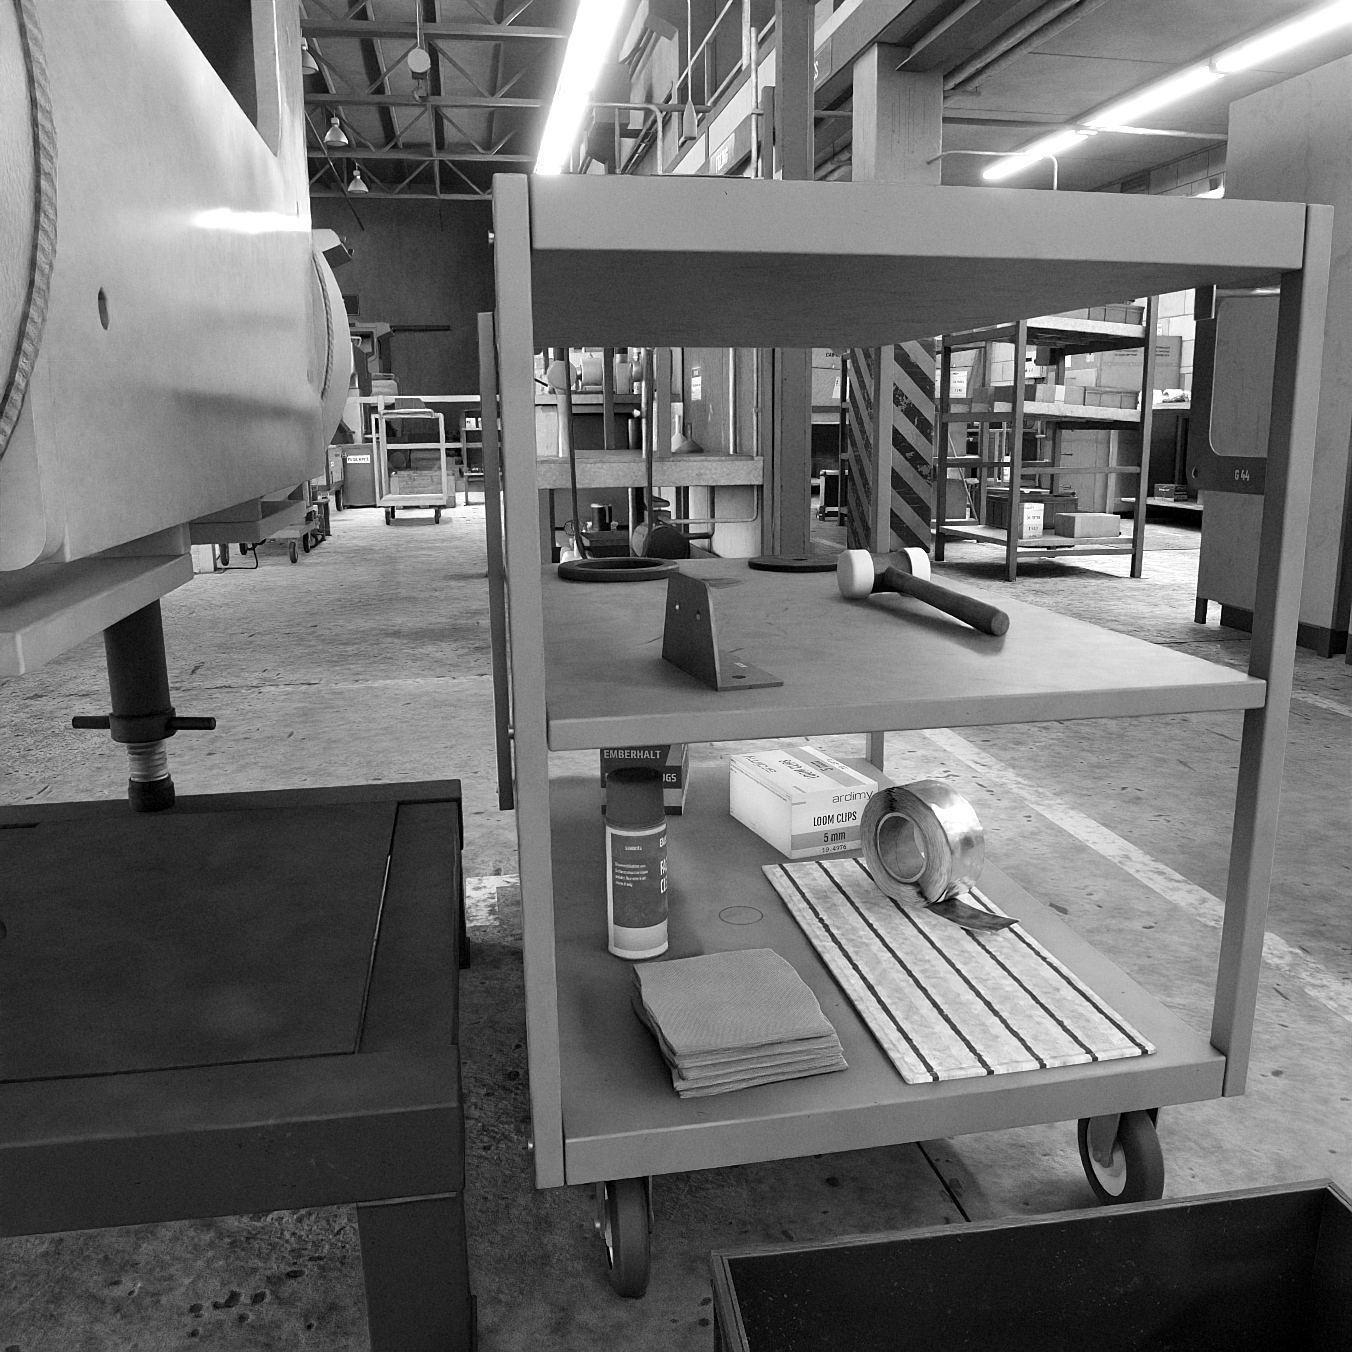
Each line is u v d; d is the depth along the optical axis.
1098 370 8.989
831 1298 0.807
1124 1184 1.086
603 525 5.913
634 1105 0.972
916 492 6.788
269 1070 0.917
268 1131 0.851
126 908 1.230
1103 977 1.185
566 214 0.780
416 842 1.443
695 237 0.798
